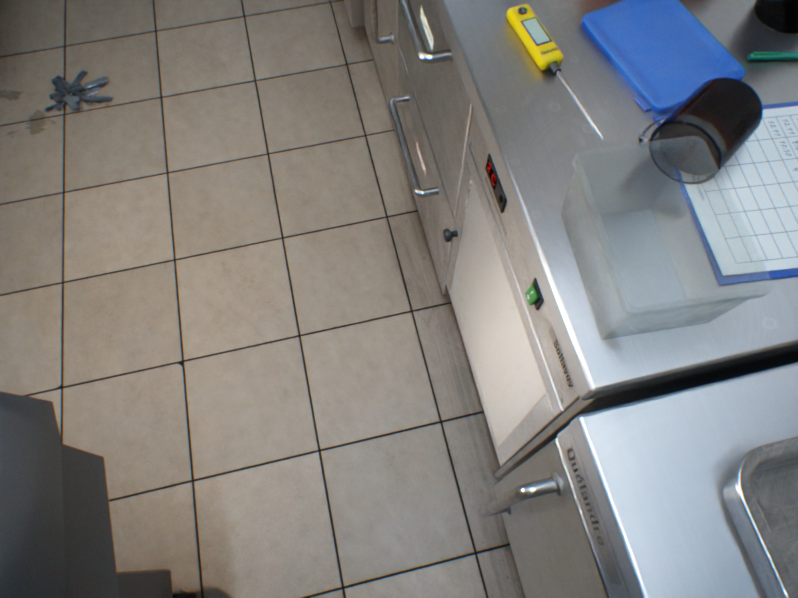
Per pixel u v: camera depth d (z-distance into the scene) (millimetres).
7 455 477
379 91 1856
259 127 1798
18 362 1483
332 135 1783
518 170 654
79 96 1834
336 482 1358
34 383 1460
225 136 1783
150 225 1651
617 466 520
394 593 1262
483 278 969
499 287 885
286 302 1550
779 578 424
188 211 1671
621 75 712
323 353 1490
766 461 460
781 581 423
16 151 1762
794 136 668
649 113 688
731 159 655
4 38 1959
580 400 640
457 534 1310
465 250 1052
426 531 1313
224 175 1723
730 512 496
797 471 517
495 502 795
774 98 697
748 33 742
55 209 1675
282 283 1574
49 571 496
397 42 1296
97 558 595
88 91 1848
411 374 1466
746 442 528
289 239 1631
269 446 1393
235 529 1316
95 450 1391
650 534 496
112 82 1876
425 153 1239
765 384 550
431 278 1579
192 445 1395
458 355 1487
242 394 1446
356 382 1458
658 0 755
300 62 1909
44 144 1773
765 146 663
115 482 1360
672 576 483
